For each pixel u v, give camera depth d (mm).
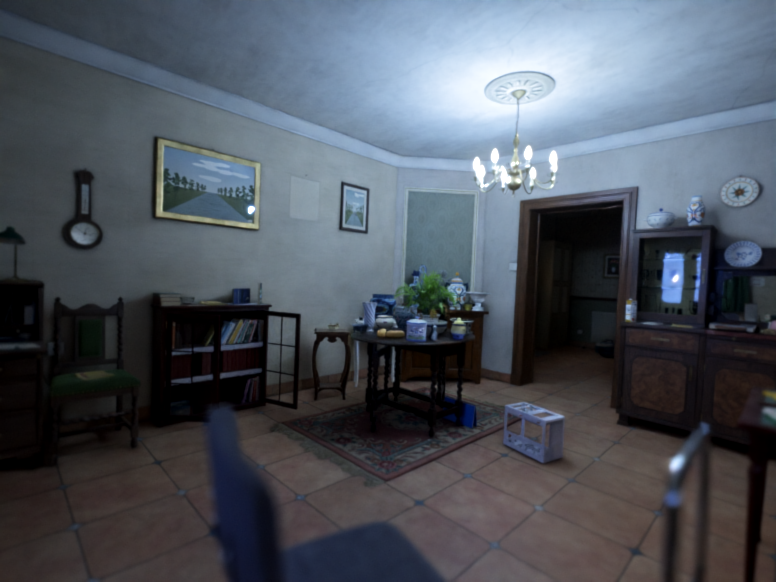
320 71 2926
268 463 2478
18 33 2472
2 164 2476
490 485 2321
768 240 3161
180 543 1716
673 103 3195
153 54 2790
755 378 2830
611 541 1852
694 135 3503
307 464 2486
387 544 1064
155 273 3103
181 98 3169
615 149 3951
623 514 2078
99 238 2824
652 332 3279
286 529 1840
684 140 3553
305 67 2879
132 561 1599
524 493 2247
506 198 4795
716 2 2067
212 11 2304
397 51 2630
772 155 3148
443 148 4499
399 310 3533
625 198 3874
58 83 2642
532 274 4705
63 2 2280
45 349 2056
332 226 4270
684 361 3128
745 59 2557
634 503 2190
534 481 2390
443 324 3221
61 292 2708
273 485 2221
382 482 2292
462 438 2962
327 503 2066
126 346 2992
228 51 2713
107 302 2894
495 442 2955
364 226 4579
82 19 2429
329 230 4245
